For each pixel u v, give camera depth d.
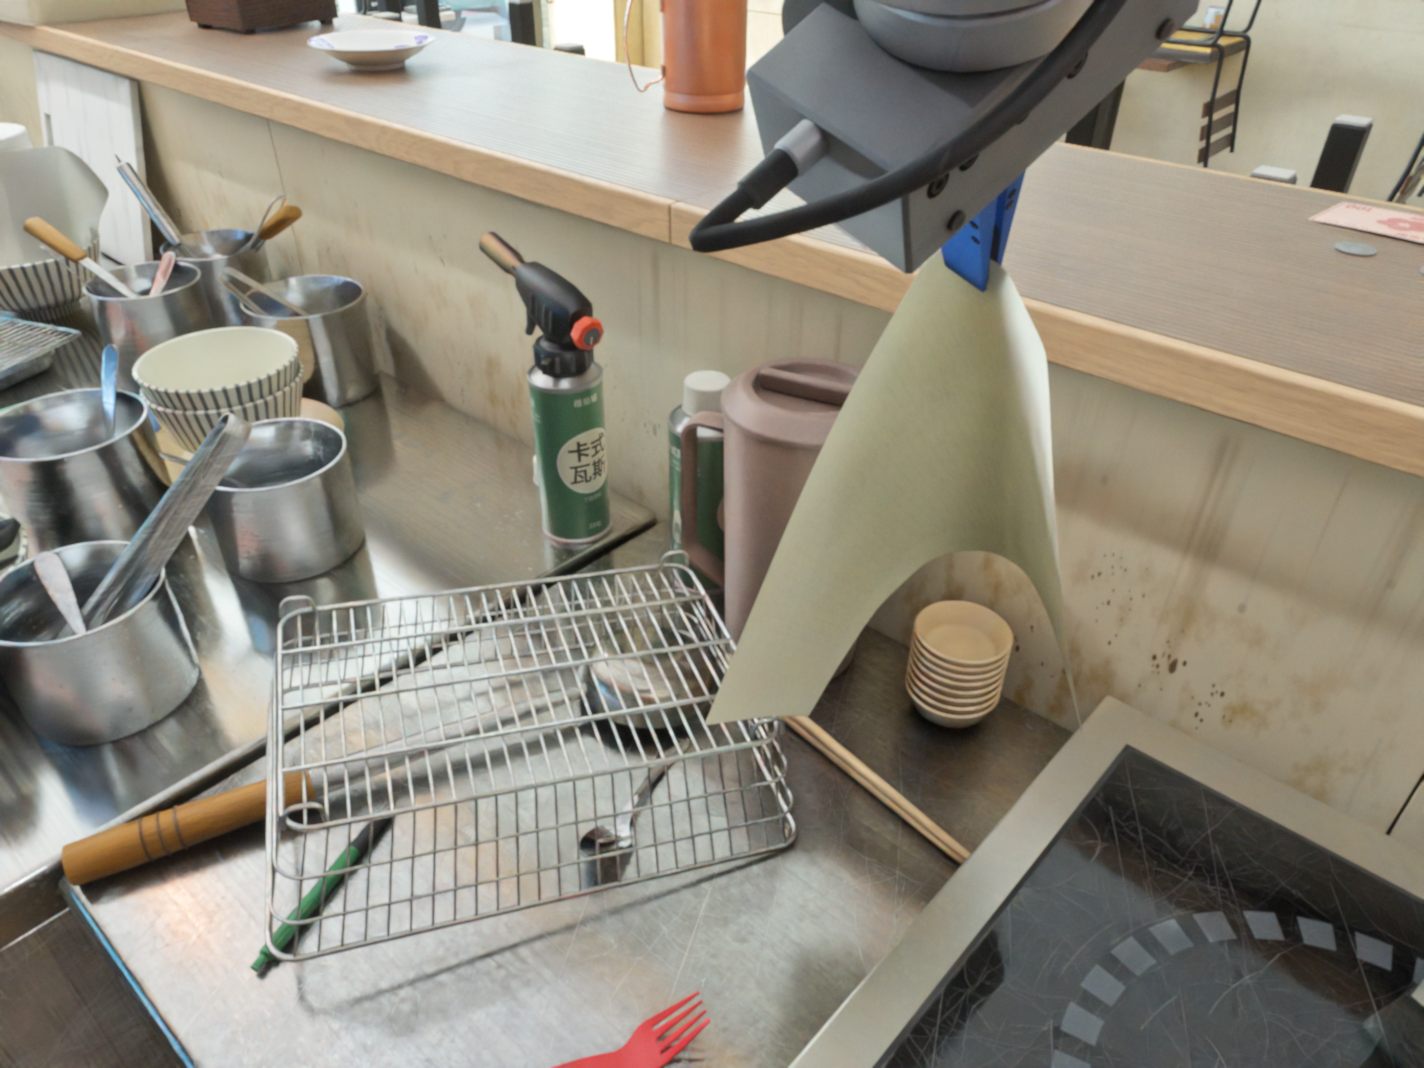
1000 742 0.754
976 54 0.253
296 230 1.271
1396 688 0.591
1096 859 0.516
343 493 0.894
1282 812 0.544
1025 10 0.242
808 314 0.769
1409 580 0.560
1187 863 0.515
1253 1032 0.441
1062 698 0.762
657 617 0.872
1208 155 3.575
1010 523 0.506
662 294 0.868
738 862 0.663
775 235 0.254
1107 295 0.615
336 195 1.167
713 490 0.835
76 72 1.492
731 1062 0.554
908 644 0.849
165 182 1.483
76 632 0.743
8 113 1.827
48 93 1.579
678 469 0.834
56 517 0.844
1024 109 0.234
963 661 0.708
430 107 1.033
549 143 0.914
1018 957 0.470
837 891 0.645
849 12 0.274
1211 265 0.661
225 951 0.606
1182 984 0.460
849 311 0.741
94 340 1.319
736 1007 0.580
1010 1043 0.436
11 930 0.643
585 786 0.715
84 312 1.396
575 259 0.927
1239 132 3.991
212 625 0.842
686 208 0.755
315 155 1.161
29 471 0.817
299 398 1.033
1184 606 0.660
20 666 0.682
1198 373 0.550
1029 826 0.534
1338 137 1.035
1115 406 0.633
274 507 0.846
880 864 0.663
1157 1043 0.437
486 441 1.106
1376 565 0.569
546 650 0.812
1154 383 0.569
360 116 0.997
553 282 0.831
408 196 1.068
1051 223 0.732
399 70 1.200
